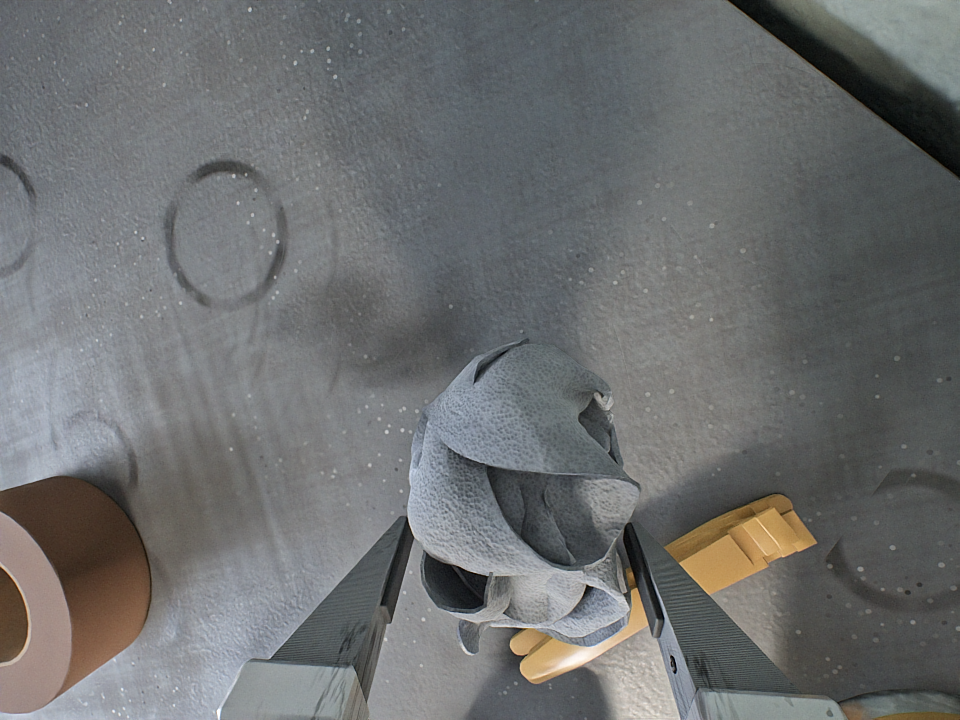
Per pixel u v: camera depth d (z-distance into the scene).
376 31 0.181
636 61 0.159
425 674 0.204
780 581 0.164
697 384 0.164
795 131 0.150
